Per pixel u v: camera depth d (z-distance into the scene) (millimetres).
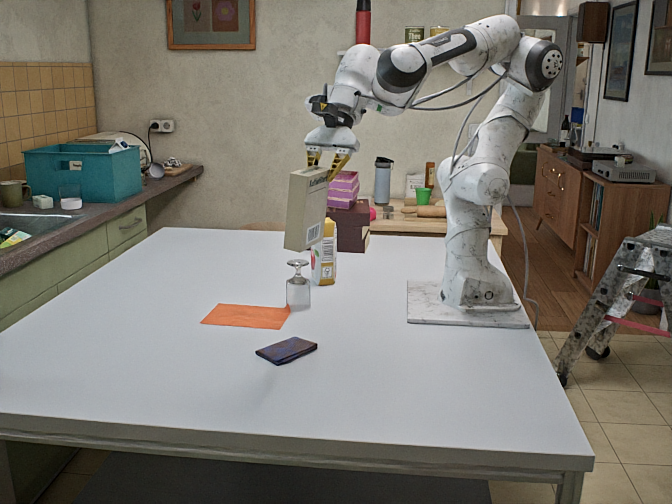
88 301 1714
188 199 3615
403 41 3260
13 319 1868
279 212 3581
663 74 3997
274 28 3308
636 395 2881
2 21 2642
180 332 1520
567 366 2936
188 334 1509
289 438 1094
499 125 1570
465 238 1620
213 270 1995
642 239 2598
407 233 2930
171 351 1416
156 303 1707
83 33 3345
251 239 2366
